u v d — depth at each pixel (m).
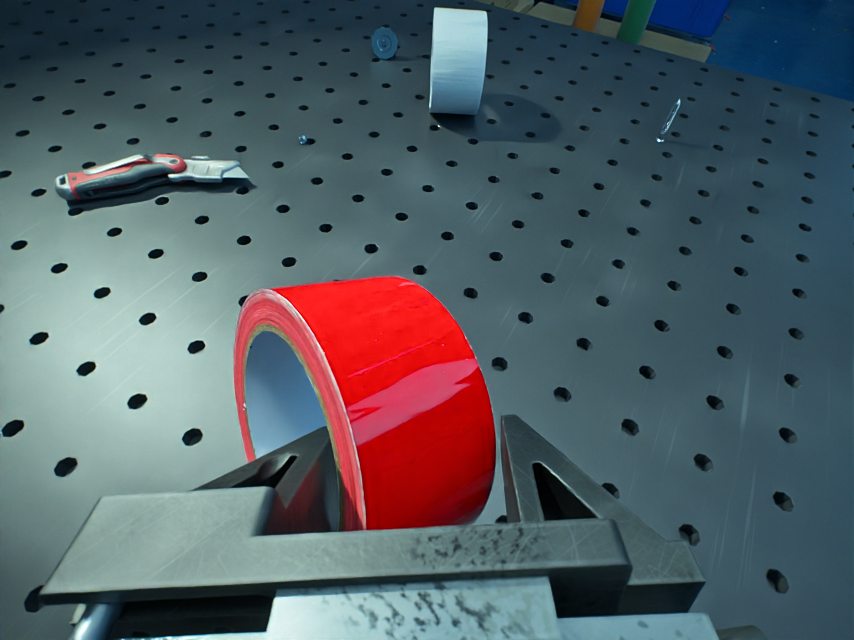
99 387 0.319
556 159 0.518
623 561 0.066
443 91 0.506
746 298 0.406
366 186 0.469
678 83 0.649
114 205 0.430
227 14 0.698
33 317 0.350
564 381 0.343
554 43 0.706
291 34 0.671
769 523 0.290
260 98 0.559
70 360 0.330
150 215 0.425
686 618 0.067
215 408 0.314
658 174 0.512
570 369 0.350
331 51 0.646
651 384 0.346
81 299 0.363
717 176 0.517
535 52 0.683
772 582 0.281
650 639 0.065
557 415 0.326
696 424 0.328
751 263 0.434
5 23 0.636
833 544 0.285
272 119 0.533
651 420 0.328
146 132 0.503
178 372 0.329
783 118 0.605
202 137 0.503
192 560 0.071
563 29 0.740
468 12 0.494
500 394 0.334
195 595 0.070
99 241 0.401
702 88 0.644
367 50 0.654
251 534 0.073
